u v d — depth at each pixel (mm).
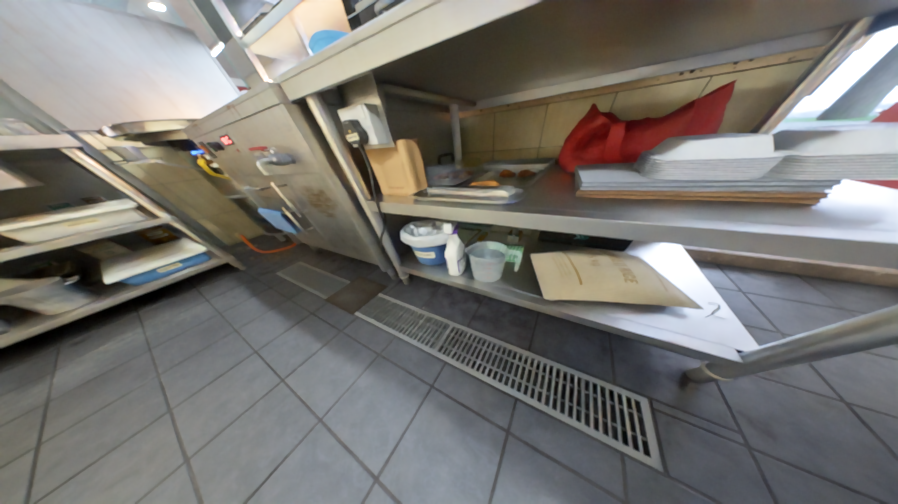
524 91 673
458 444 396
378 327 675
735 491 315
